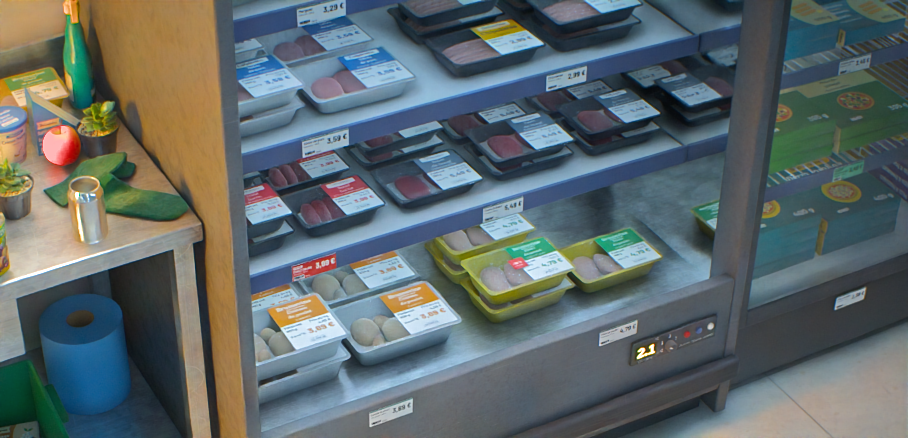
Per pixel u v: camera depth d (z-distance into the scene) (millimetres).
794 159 3785
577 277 3677
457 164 3514
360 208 3370
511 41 3338
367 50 3305
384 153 3543
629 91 3689
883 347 4119
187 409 3303
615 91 3689
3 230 2840
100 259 2935
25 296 3778
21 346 2978
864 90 3954
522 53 3322
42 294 3798
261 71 3152
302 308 3454
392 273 3652
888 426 3883
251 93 3085
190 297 3113
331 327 3404
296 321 3420
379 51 3301
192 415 3295
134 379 3735
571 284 3632
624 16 3397
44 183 3114
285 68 3161
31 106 3119
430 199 3447
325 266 3328
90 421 3625
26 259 2919
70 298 3638
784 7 3268
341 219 3357
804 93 3935
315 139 3123
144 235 2969
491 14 3434
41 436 3580
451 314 3535
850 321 4049
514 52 3302
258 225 3252
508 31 3373
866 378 4024
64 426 3613
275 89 3096
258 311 3448
